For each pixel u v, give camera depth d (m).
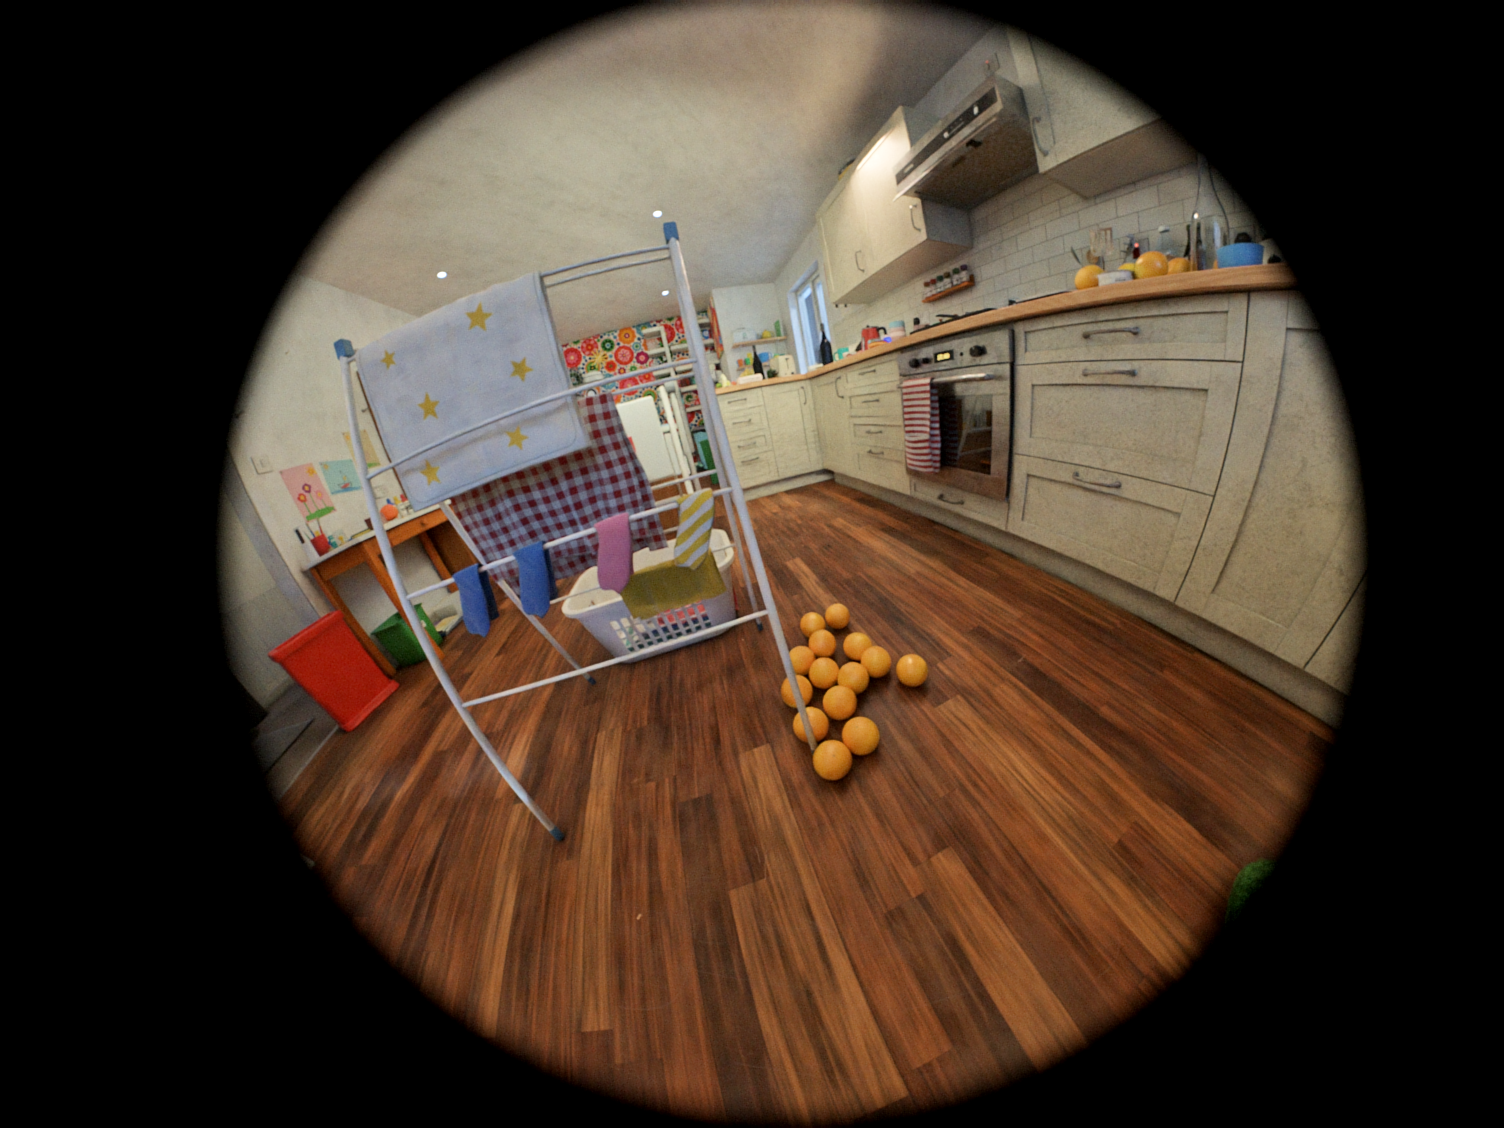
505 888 0.369
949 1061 0.149
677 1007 0.239
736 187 1.558
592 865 0.433
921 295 1.610
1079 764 0.446
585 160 0.979
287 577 0.649
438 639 1.283
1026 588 0.948
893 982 0.251
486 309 0.314
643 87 0.669
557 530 0.559
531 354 0.366
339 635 0.757
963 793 0.476
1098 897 0.257
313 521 0.798
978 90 0.462
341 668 0.740
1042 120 0.450
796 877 0.408
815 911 0.356
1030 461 0.894
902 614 0.977
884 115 1.003
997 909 0.299
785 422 2.356
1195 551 0.495
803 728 0.610
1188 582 0.518
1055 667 0.656
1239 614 0.407
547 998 0.221
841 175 1.450
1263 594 0.356
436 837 0.433
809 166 1.434
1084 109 0.347
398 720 0.782
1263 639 0.356
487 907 0.329
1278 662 0.342
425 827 0.448
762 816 0.513
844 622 0.934
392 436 0.319
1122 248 0.631
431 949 0.230
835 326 2.623
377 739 0.689
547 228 1.387
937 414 1.158
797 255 2.711
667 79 0.660
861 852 0.428
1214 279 0.269
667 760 0.647
